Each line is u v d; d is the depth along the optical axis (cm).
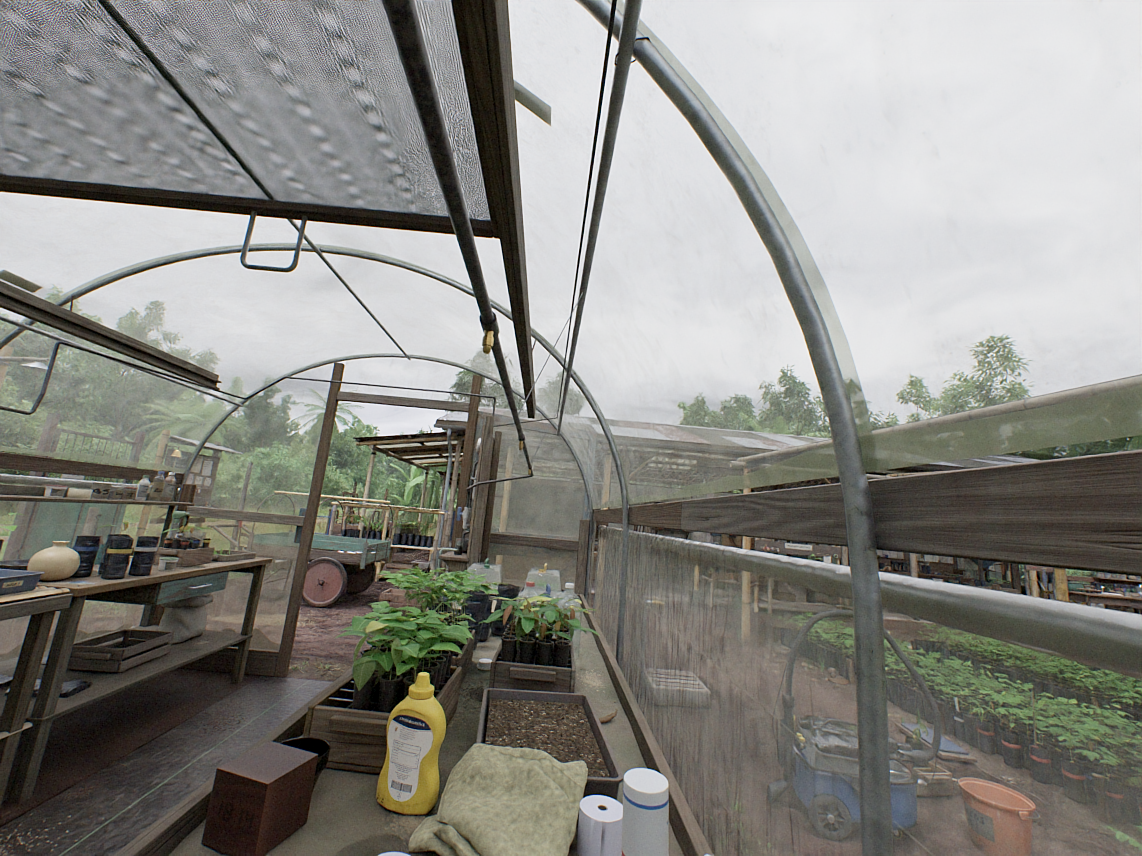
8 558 548.4
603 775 81.2
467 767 77.3
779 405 3641.6
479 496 301.4
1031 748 286.3
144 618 325.6
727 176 63.9
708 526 110.7
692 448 878.6
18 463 251.7
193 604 302.4
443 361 388.7
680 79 65.1
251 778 64.0
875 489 55.7
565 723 100.7
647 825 41.5
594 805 70.7
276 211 113.1
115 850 166.9
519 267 125.8
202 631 312.1
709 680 416.5
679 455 960.3
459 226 40.9
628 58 66.6
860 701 51.0
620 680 135.0
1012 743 299.6
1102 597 828.7
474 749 81.7
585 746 90.7
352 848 66.2
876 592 52.3
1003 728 315.6
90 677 235.2
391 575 141.4
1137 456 31.2
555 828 65.3
